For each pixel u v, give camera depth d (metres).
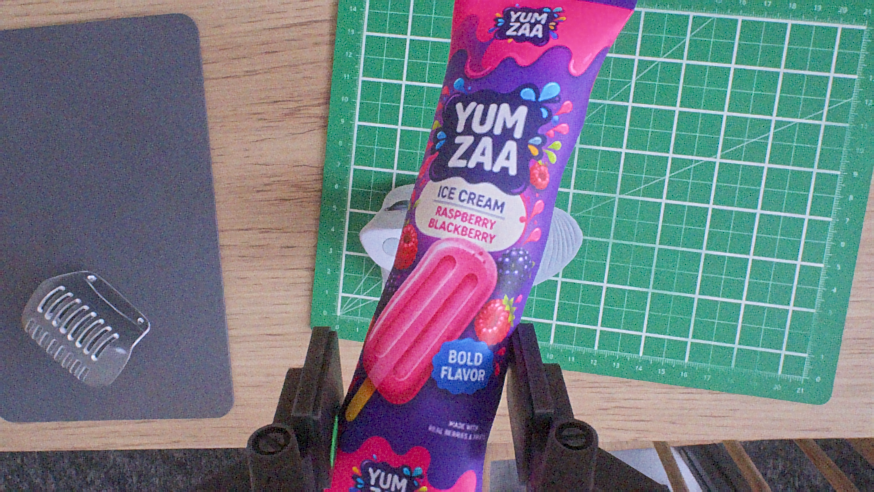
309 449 0.165
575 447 0.158
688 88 0.354
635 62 0.355
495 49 0.200
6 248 0.409
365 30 0.370
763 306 0.361
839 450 1.087
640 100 0.357
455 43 0.211
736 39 0.348
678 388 0.374
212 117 0.389
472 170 0.191
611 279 0.369
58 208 0.403
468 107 0.197
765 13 0.345
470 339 0.186
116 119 0.393
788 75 0.347
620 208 0.364
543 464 0.153
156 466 1.234
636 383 0.376
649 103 0.357
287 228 0.390
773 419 0.369
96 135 0.395
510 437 0.388
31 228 0.406
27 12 0.395
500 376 0.193
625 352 0.372
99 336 0.408
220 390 0.403
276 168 0.387
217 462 1.219
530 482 0.174
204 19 0.383
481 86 0.198
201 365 0.402
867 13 0.340
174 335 0.402
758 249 0.358
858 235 0.351
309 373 0.178
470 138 0.194
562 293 0.373
